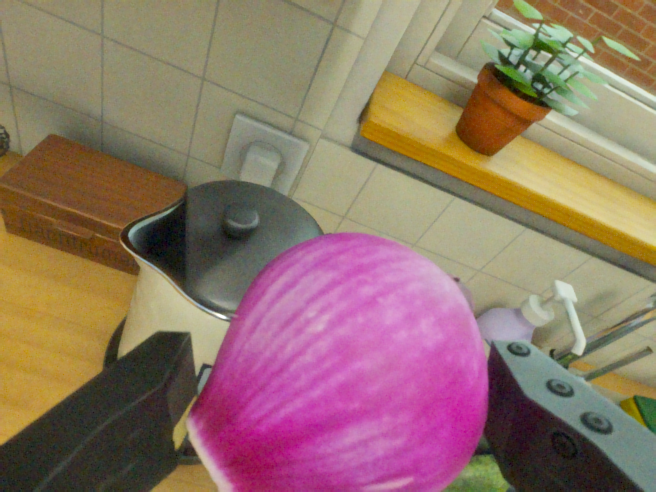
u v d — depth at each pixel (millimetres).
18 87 440
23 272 420
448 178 462
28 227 429
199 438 90
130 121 453
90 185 428
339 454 79
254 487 88
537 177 451
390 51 374
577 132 509
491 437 102
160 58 397
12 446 72
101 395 84
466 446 86
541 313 455
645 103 523
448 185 469
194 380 108
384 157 454
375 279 87
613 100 514
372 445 78
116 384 87
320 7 347
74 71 418
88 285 438
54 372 375
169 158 482
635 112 521
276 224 285
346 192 484
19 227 431
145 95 428
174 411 94
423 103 459
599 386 643
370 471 80
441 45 496
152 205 443
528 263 527
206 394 96
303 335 83
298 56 379
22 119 469
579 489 79
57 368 378
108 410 80
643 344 616
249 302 99
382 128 397
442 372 81
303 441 80
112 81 421
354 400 77
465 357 85
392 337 80
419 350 80
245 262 254
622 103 515
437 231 509
